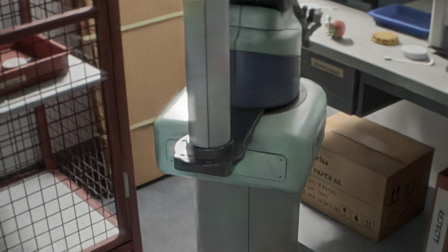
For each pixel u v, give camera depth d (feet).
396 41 4.298
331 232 5.751
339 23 4.278
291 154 2.881
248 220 3.267
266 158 2.922
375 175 5.318
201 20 2.339
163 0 6.848
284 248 3.467
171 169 3.103
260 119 2.993
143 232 6.684
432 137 6.414
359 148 5.613
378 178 5.308
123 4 6.570
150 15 6.804
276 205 3.265
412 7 5.004
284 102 3.077
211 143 2.634
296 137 2.871
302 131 2.915
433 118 6.311
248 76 2.944
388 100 4.561
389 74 3.945
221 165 2.626
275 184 2.991
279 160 2.909
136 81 6.925
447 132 6.248
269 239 3.364
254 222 3.278
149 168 7.329
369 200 5.485
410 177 5.518
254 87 2.975
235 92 2.998
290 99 3.099
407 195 5.624
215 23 2.354
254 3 2.827
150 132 7.211
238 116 2.962
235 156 2.674
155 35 6.911
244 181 3.031
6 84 4.834
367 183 5.424
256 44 2.856
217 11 2.332
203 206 3.348
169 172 3.125
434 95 3.753
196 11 2.323
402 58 4.086
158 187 7.364
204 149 2.637
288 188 2.987
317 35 4.397
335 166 5.616
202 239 3.488
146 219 6.868
